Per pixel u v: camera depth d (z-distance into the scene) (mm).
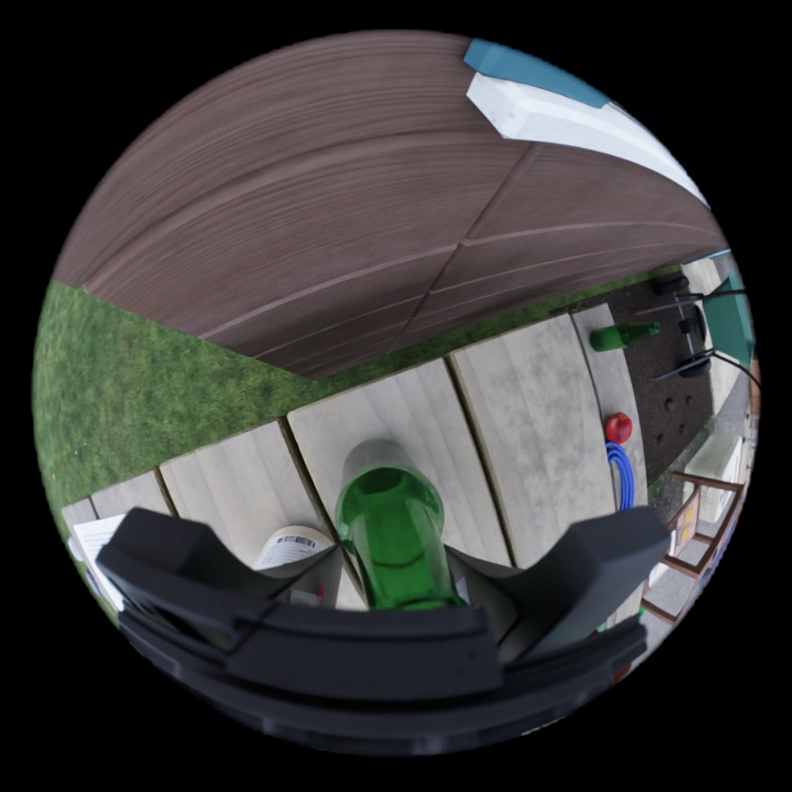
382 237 198
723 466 886
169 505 228
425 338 969
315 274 219
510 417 265
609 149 82
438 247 251
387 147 107
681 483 1205
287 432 249
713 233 374
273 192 110
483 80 63
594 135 72
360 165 114
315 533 225
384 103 77
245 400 949
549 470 269
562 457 271
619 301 1136
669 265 1145
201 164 71
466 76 65
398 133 103
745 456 1480
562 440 271
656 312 1176
